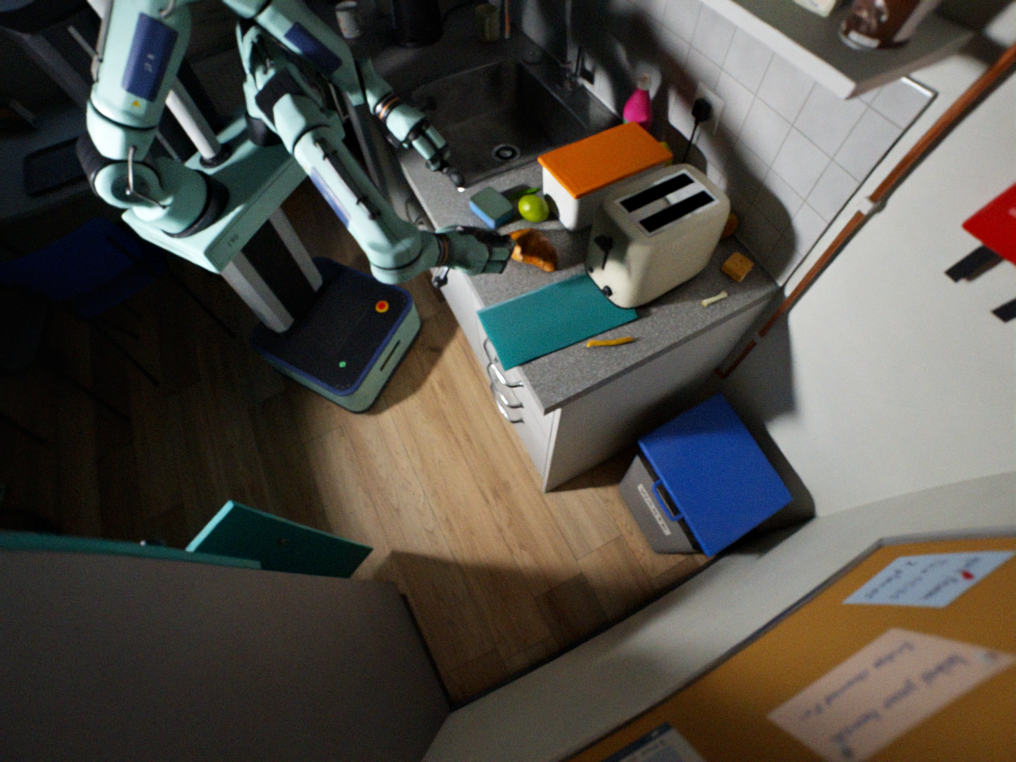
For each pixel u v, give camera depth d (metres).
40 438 1.843
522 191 1.102
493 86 1.434
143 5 0.607
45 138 1.657
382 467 1.764
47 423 1.908
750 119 0.835
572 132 1.280
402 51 1.433
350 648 0.890
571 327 0.936
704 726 0.456
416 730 0.985
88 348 2.078
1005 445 0.659
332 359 1.676
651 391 1.164
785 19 0.542
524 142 1.436
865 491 0.964
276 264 1.527
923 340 0.709
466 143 1.446
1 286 2.281
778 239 0.912
